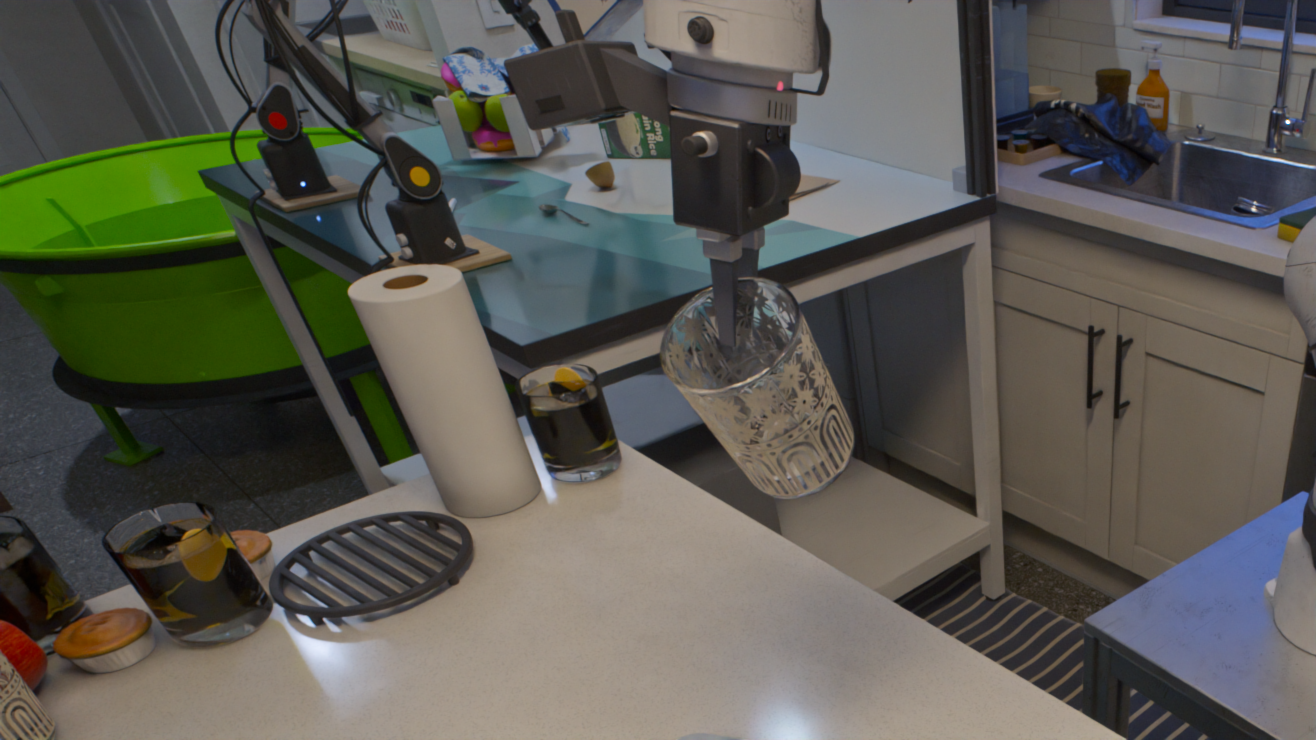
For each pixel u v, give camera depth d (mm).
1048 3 2398
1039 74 2512
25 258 2400
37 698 875
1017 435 2396
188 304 2571
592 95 531
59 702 871
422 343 963
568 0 1383
